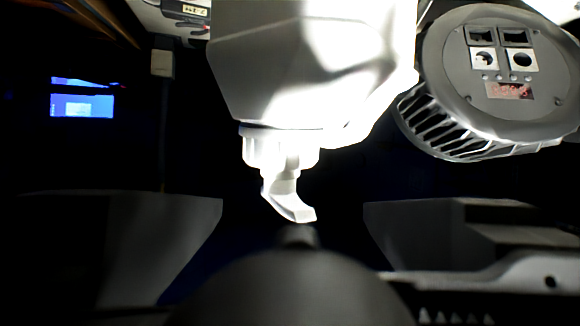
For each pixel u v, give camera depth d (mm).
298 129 113
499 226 69
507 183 1695
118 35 500
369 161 3617
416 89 251
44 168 2536
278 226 3360
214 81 2783
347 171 4123
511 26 251
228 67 117
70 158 2619
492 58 237
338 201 4293
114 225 65
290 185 128
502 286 55
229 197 3478
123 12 515
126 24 537
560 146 1744
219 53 121
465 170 2112
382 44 107
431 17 437
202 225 112
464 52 241
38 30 475
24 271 59
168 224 87
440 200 80
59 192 65
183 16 429
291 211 101
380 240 117
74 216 62
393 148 3189
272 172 123
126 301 72
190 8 427
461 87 228
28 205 61
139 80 2437
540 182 1822
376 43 100
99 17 401
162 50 628
